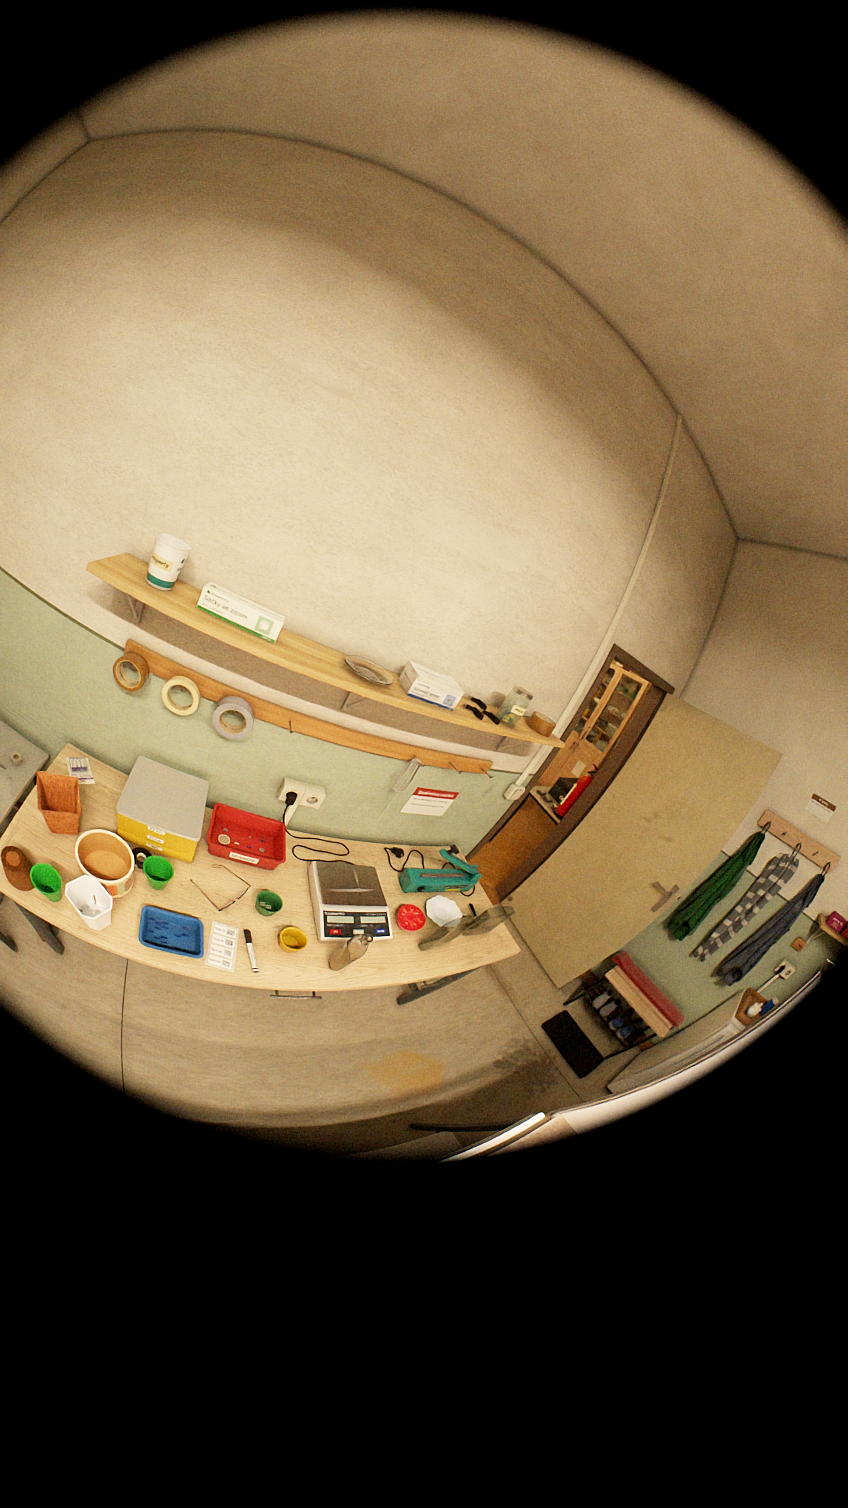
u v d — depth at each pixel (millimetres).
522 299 834
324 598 869
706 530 1395
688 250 386
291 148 432
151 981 360
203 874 606
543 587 1068
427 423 848
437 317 783
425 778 1104
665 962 573
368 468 832
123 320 523
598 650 1227
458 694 861
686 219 279
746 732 1112
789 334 324
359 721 974
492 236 745
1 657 564
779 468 848
